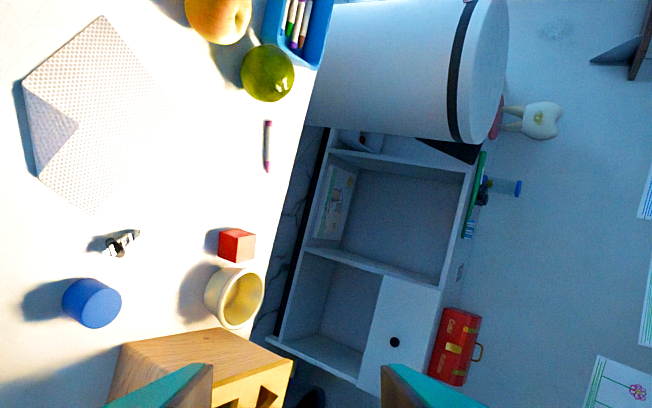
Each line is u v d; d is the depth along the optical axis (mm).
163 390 75
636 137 1344
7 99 326
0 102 323
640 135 1340
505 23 931
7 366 367
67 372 414
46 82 345
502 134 1556
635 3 1403
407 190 1691
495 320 1475
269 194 634
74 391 425
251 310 587
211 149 516
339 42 969
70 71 359
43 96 346
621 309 1299
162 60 434
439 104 880
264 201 627
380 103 960
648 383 1242
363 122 1047
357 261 1472
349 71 963
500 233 1509
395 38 895
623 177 1346
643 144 1332
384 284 1360
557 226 1420
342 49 964
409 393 77
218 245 559
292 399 1371
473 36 807
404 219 1680
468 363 1316
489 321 1485
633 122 1354
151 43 419
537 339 1401
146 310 481
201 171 510
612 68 1407
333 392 1750
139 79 415
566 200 1417
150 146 441
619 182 1349
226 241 550
